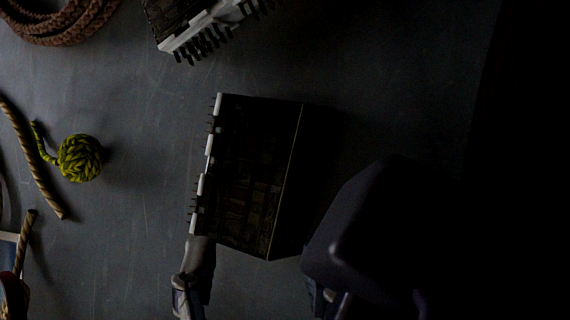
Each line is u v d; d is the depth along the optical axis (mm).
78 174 450
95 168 445
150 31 427
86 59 480
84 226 483
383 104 307
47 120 520
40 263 529
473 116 278
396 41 302
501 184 1018
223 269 381
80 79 486
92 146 445
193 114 398
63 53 503
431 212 94
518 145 542
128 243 445
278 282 352
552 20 985
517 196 1005
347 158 321
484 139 299
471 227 92
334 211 110
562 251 975
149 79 428
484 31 276
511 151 530
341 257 95
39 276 531
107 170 462
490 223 92
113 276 458
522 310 1007
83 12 452
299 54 341
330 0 327
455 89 283
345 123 321
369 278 94
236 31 373
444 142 286
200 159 394
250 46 365
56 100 510
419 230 94
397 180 96
